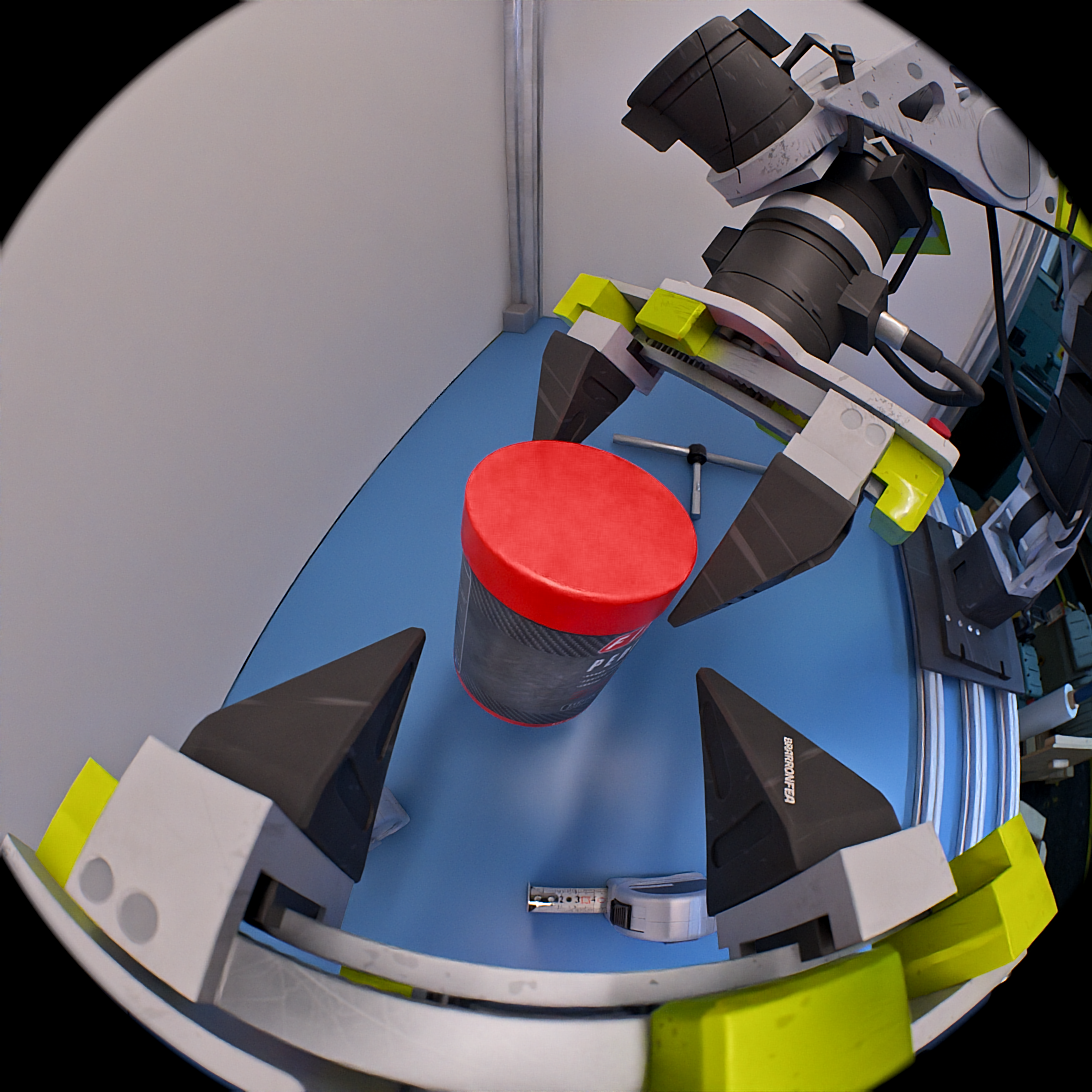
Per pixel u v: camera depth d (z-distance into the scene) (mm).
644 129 87
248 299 188
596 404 158
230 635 257
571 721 265
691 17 160
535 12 182
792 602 317
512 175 400
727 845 62
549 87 298
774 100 59
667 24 179
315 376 279
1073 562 1355
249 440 237
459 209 355
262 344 216
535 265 517
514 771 245
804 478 90
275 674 274
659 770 244
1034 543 172
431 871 202
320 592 319
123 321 110
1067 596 1192
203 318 162
